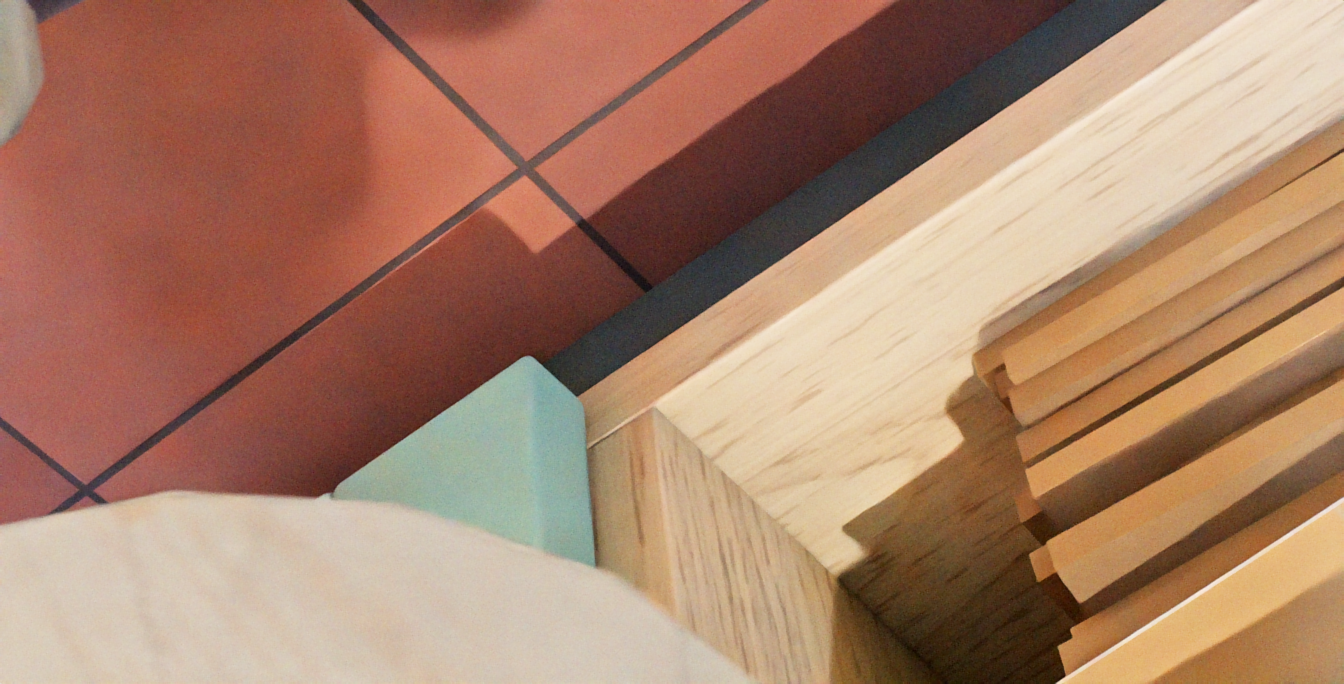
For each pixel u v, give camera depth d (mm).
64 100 531
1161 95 415
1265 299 404
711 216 566
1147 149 422
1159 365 410
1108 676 372
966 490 469
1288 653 373
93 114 534
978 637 494
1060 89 427
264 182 549
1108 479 399
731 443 456
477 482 434
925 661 498
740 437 455
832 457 460
